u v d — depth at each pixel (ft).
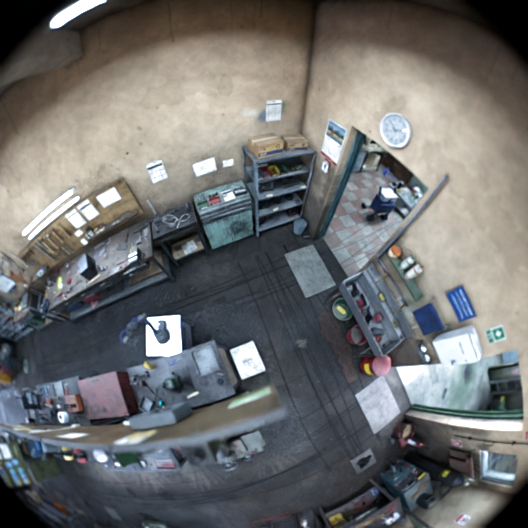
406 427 5.543
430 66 1.320
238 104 5.196
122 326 8.204
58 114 1.984
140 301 8.890
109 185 5.336
